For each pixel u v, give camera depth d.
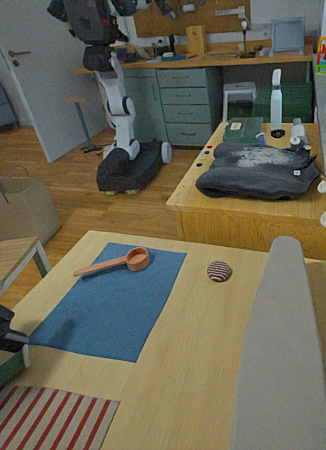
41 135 2.841
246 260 0.684
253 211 0.711
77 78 3.252
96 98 3.553
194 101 2.656
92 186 2.493
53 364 0.538
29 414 0.496
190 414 0.456
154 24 3.031
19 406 0.506
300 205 0.717
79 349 0.547
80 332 0.572
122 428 0.458
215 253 0.710
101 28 1.958
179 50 3.073
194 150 2.957
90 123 3.468
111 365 0.519
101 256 0.735
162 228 1.930
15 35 2.601
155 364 0.510
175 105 2.724
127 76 2.718
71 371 0.523
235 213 0.724
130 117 2.394
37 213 1.826
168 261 0.700
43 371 0.533
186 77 2.540
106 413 0.472
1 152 3.321
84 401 0.488
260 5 2.730
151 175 2.409
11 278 0.914
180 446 0.437
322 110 1.079
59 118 3.035
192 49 2.836
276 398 0.370
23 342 0.551
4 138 3.713
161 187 2.381
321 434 0.350
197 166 0.934
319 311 0.564
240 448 0.345
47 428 0.479
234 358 0.505
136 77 2.701
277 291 0.486
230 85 2.581
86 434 0.463
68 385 0.509
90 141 3.158
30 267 1.747
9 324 0.555
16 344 0.550
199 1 2.776
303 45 2.489
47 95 2.890
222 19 2.841
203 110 2.673
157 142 2.681
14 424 0.494
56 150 3.014
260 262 0.675
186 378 0.489
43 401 0.502
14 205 1.764
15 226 1.846
